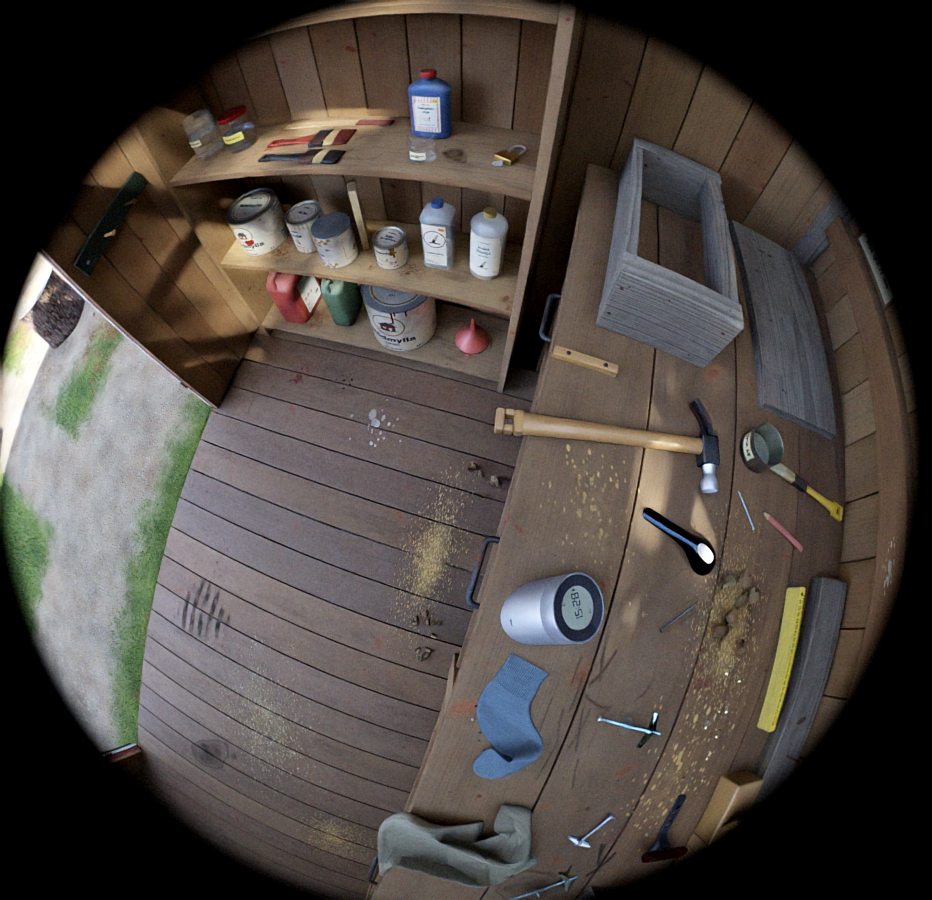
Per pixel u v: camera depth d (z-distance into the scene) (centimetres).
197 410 150.9
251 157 71.9
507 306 103.5
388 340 138.8
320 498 140.8
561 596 41.8
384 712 120.6
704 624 46.8
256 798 106.8
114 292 77.6
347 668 124.9
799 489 51.1
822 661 40.1
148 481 142.7
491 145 69.4
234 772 109.9
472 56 54.2
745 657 44.9
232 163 71.9
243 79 60.8
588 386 56.1
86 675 115.7
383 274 106.9
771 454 52.1
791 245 66.8
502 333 146.5
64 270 56.4
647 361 57.2
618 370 56.8
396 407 149.4
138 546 135.1
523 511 51.6
